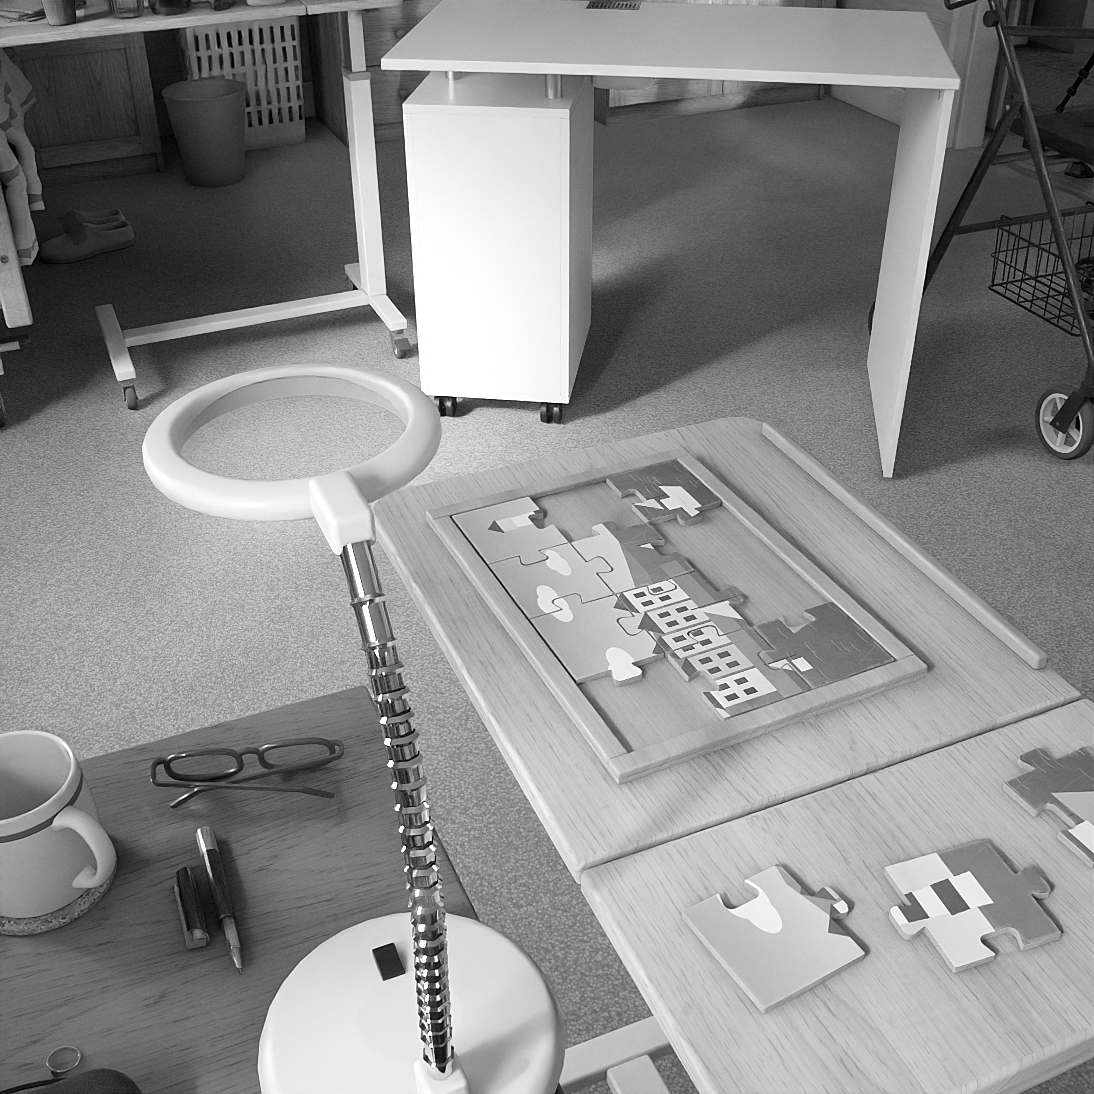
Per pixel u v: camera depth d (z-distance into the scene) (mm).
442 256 2442
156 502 2404
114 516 2365
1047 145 2426
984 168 2495
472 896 1623
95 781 922
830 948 646
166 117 4344
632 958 650
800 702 796
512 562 924
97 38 3736
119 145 3922
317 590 2170
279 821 890
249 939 806
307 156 4160
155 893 836
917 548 931
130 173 4011
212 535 2310
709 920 662
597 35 2254
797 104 4655
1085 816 720
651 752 760
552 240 2393
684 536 960
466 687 838
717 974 640
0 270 2370
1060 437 2508
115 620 2102
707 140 4282
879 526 963
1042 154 2385
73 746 1852
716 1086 588
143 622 2098
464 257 2437
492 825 1724
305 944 803
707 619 867
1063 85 4900
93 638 2063
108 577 2203
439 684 1966
